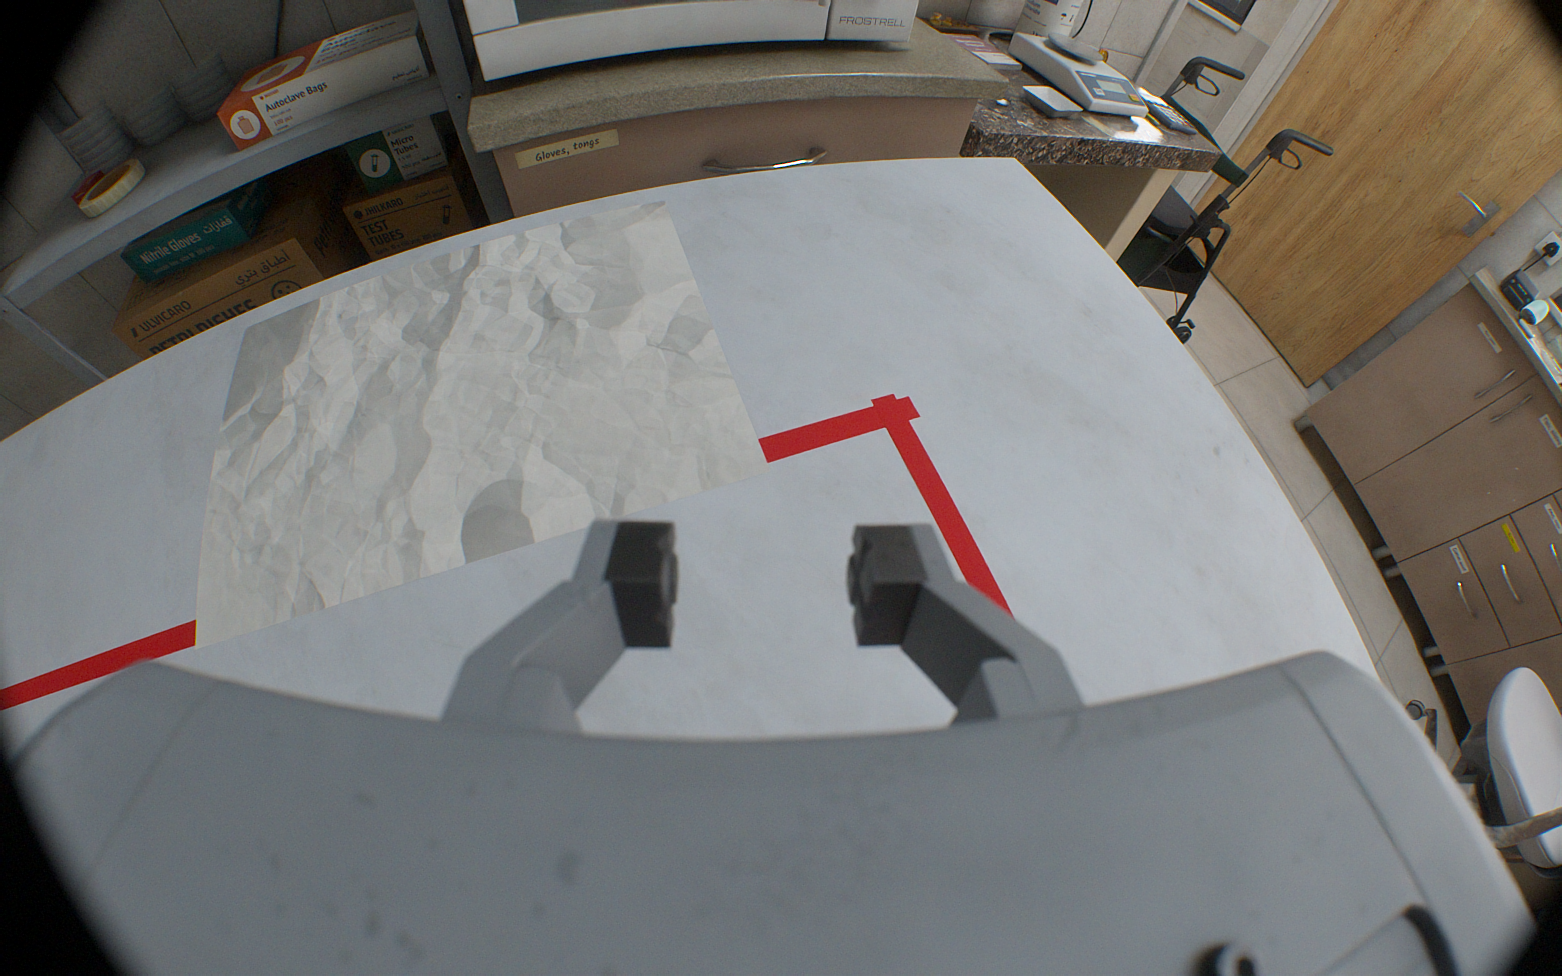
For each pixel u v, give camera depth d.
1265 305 1.836
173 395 0.278
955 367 0.383
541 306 0.361
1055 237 0.492
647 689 0.255
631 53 0.418
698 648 0.268
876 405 0.356
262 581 0.236
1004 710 0.061
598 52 0.402
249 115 0.346
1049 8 0.801
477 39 0.338
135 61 0.321
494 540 0.277
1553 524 0.755
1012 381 0.385
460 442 0.302
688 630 0.272
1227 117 1.673
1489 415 0.913
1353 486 1.425
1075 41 0.806
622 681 0.254
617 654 0.083
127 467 0.243
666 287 0.383
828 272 0.413
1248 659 0.301
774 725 0.255
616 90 0.402
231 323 0.319
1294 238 1.603
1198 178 1.934
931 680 0.087
